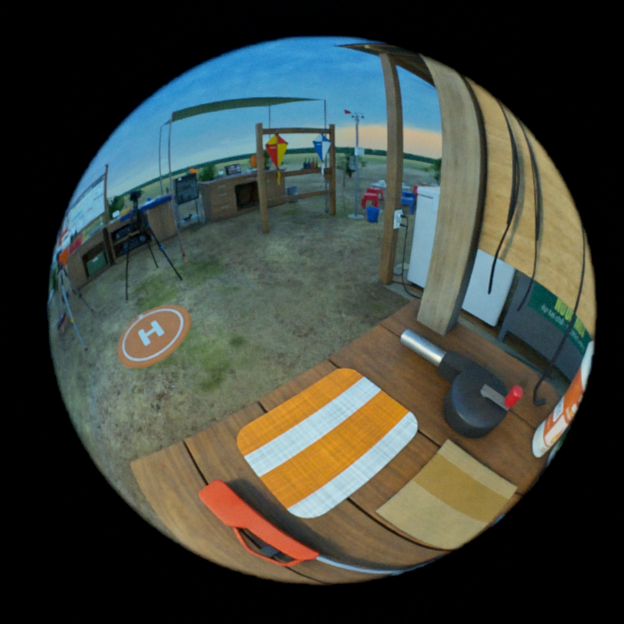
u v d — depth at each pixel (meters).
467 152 0.230
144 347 1.519
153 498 0.154
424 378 0.332
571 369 0.871
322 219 3.782
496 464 0.195
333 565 0.119
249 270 2.423
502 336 1.494
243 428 0.272
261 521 0.161
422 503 0.180
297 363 1.459
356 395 0.314
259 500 0.197
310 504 0.196
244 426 0.277
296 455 0.246
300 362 1.465
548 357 1.131
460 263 0.325
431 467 0.218
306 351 1.538
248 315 1.835
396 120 1.306
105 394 1.098
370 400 0.307
